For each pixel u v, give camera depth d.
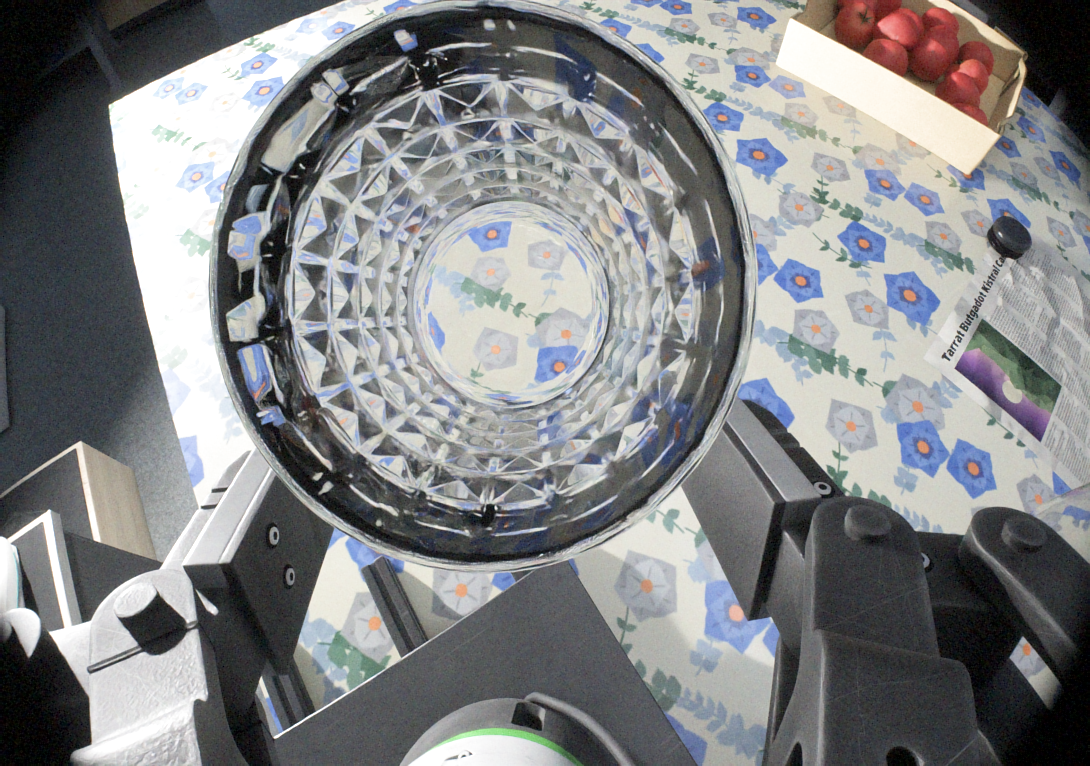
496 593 0.389
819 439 0.443
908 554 0.053
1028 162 0.620
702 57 0.692
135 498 1.239
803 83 0.671
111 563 0.949
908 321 0.498
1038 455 0.433
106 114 2.008
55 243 1.672
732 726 0.348
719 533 0.083
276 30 0.738
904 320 0.499
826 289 0.514
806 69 0.659
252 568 0.065
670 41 0.709
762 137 0.616
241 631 0.062
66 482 1.066
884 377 0.470
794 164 0.596
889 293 0.513
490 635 0.352
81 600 0.807
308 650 0.370
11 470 1.289
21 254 1.658
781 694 0.060
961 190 0.586
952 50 0.656
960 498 0.418
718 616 0.381
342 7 0.762
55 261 1.633
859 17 0.668
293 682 0.343
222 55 0.713
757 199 0.569
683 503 0.419
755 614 0.074
